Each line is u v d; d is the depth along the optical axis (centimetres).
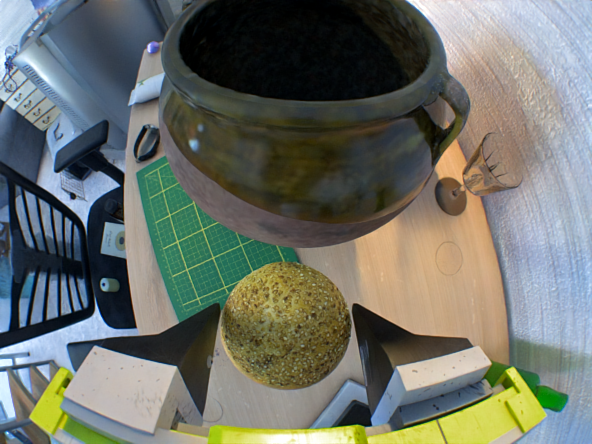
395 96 12.3
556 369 20.5
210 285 38.6
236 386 34.7
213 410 33.5
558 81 16.6
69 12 47.6
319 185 15.8
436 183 42.0
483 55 29.5
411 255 39.1
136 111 48.2
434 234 39.8
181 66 13.0
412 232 40.0
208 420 32.9
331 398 33.9
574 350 17.4
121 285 66.3
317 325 11.4
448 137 15.9
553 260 25.1
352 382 33.5
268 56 33.0
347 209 17.4
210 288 38.4
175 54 13.4
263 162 15.1
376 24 23.2
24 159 114.7
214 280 38.7
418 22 15.1
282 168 15.2
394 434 5.4
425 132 16.1
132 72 72.0
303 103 12.0
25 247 43.6
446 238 39.6
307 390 34.4
